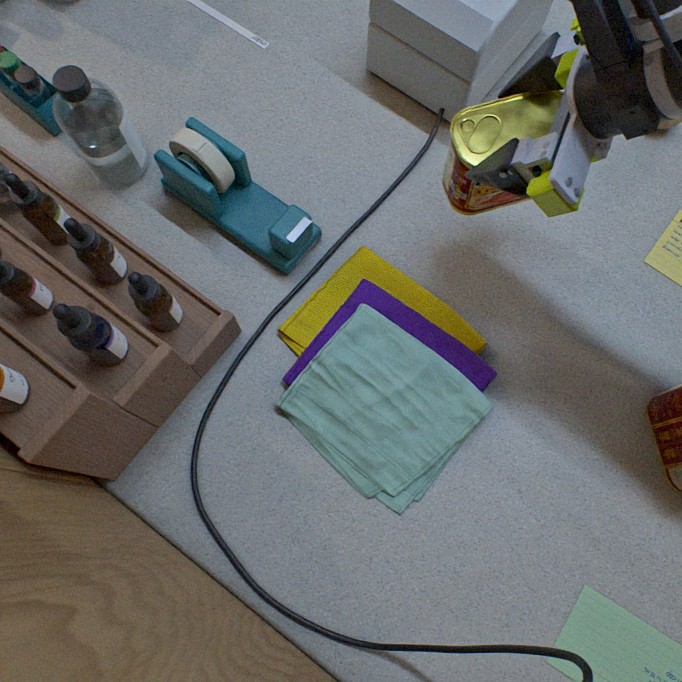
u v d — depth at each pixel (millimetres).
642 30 372
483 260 668
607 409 627
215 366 633
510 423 621
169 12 749
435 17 600
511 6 587
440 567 584
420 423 601
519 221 681
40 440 438
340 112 715
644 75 396
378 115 714
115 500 592
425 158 700
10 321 515
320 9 753
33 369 472
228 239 671
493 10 584
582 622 572
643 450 616
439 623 571
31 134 702
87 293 555
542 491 604
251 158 697
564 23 752
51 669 241
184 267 661
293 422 616
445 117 705
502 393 630
